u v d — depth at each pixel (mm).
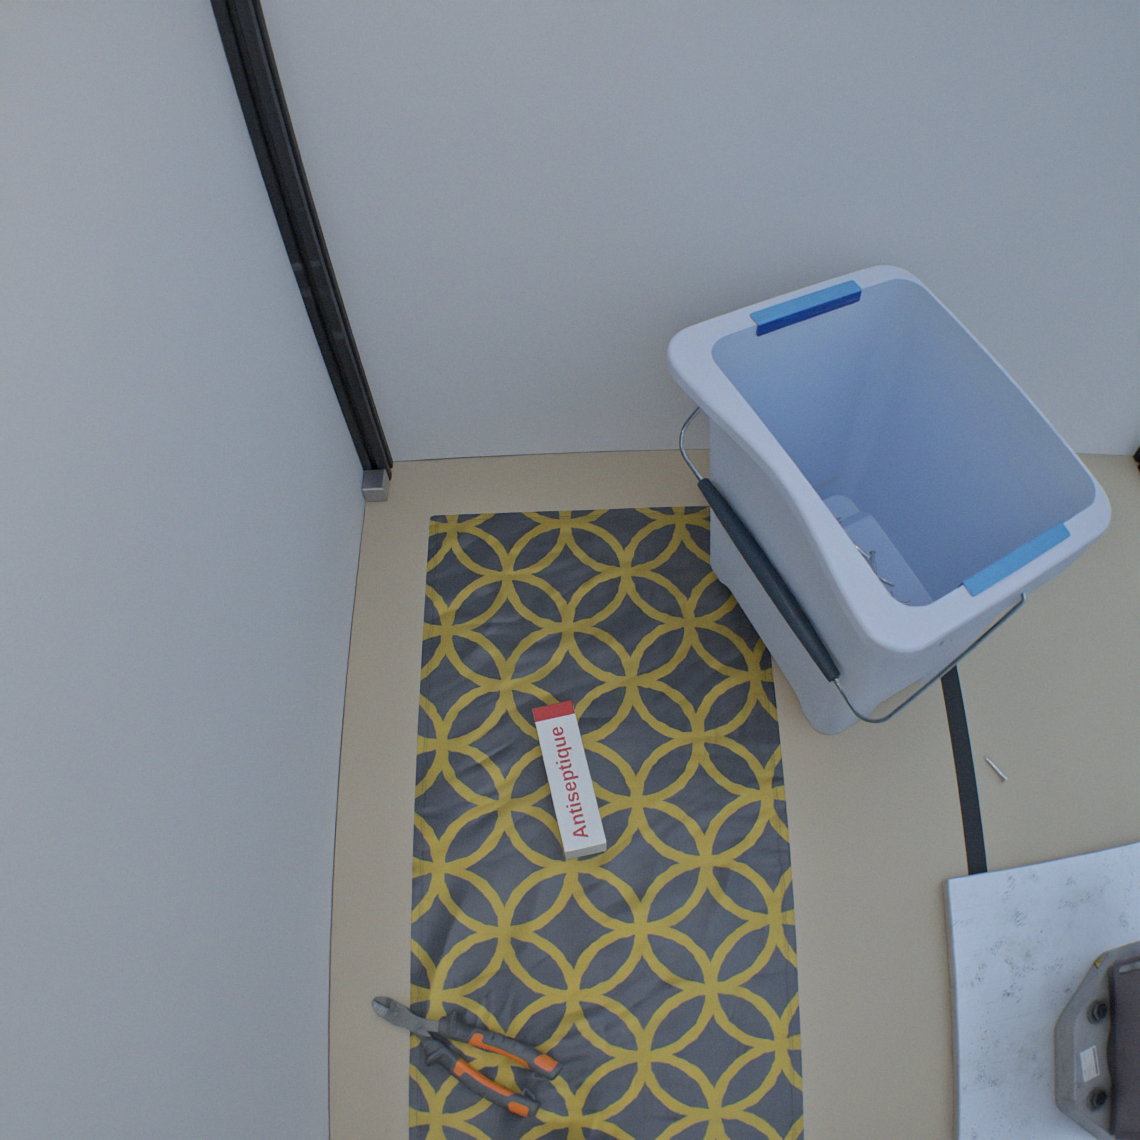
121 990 410
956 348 735
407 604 993
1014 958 741
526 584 997
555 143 691
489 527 1035
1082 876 773
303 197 701
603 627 967
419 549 1027
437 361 936
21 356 354
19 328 349
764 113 654
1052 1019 702
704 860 839
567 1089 734
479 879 841
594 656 951
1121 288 783
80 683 415
